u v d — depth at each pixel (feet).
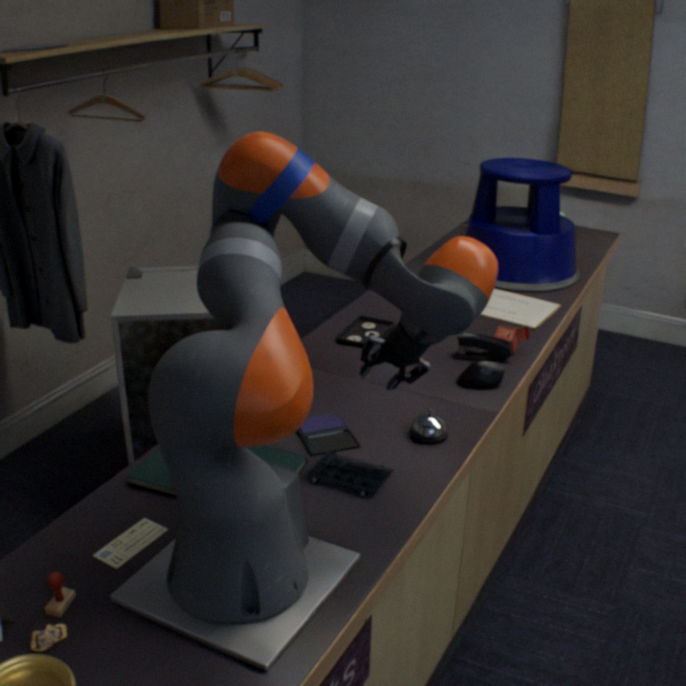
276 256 4.383
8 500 10.080
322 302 16.238
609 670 7.581
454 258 4.619
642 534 9.561
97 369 12.534
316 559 4.667
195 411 3.777
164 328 8.490
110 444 11.390
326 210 4.575
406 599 5.621
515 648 7.921
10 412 11.067
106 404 12.434
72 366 12.058
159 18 12.051
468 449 5.841
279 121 15.801
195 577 4.179
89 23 10.785
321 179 4.593
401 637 5.728
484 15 14.027
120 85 11.665
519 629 8.169
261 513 4.101
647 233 14.155
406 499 5.290
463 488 6.352
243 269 4.176
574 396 10.621
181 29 11.700
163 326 8.479
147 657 3.985
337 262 4.696
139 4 11.578
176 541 4.355
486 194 8.866
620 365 13.786
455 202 15.696
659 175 13.666
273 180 4.491
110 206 12.088
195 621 4.179
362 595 4.457
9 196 9.562
